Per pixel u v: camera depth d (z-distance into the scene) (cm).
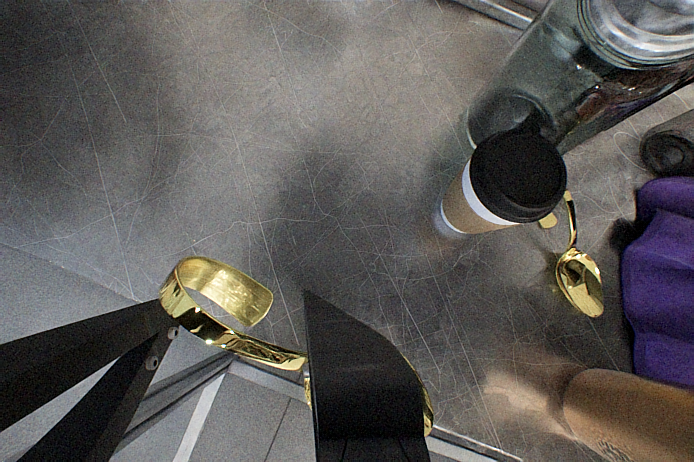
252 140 34.3
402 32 38.1
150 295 30.7
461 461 99.8
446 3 39.4
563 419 31.0
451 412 30.5
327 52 36.9
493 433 30.4
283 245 32.4
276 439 110.1
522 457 30.1
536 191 23.7
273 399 112.5
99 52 35.1
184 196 32.7
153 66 35.2
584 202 35.5
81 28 35.5
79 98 34.0
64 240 31.1
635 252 34.3
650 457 23.0
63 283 115.0
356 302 31.8
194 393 71.3
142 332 11.5
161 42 35.8
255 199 33.1
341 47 37.2
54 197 31.8
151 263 31.3
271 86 35.7
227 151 33.9
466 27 38.9
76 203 31.9
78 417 10.1
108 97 34.2
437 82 37.1
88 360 9.2
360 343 8.6
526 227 34.5
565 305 33.2
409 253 33.1
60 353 8.3
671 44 20.4
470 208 26.7
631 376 26.6
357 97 36.1
